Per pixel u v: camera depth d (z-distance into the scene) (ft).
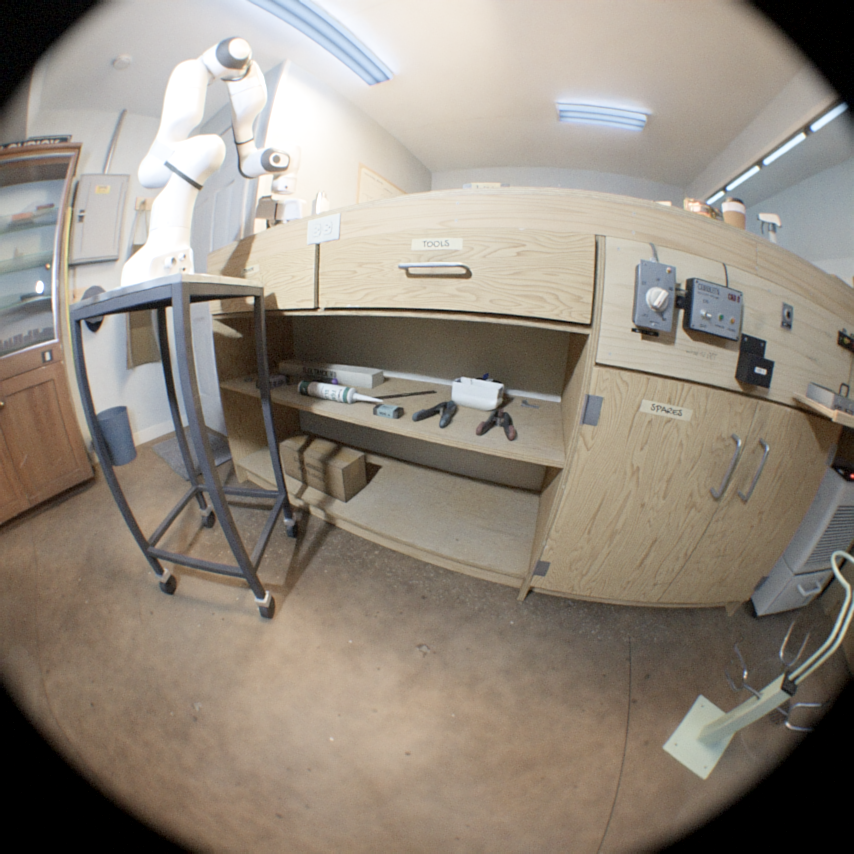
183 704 0.824
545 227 1.508
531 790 0.561
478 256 1.682
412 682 1.563
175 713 0.706
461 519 3.060
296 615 2.056
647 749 0.550
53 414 2.011
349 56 2.550
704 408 1.304
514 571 2.320
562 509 1.890
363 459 3.437
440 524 2.976
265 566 2.548
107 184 2.230
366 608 2.260
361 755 0.907
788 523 0.977
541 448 2.072
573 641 1.805
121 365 3.896
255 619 1.899
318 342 4.388
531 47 2.216
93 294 2.802
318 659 1.667
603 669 1.446
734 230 0.933
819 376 0.754
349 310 2.244
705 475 1.369
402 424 2.434
